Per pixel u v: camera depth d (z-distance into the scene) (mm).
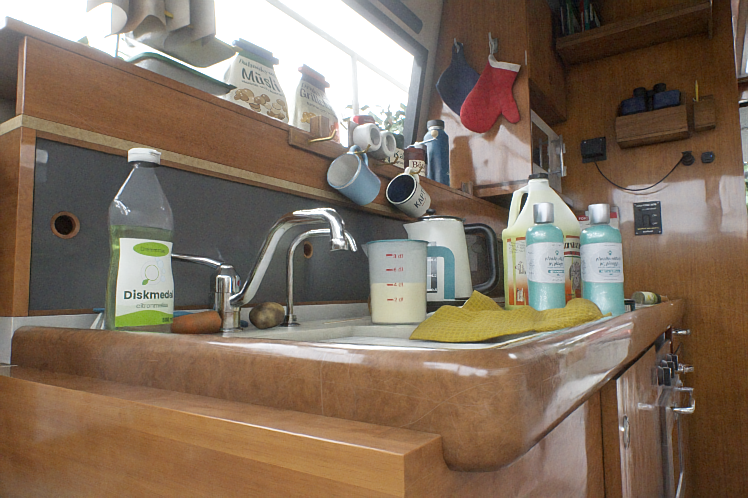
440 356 268
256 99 1003
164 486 325
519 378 265
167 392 382
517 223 986
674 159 1846
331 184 1015
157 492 328
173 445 322
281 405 323
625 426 611
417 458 237
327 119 1065
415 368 271
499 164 1686
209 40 835
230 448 292
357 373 291
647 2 1929
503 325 669
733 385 1707
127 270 523
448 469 263
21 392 451
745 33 2307
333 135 949
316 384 307
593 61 2028
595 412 575
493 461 255
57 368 494
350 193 1019
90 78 647
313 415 304
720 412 1723
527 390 271
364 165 1013
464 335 662
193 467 310
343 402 295
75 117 629
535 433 279
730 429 1704
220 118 818
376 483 234
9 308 566
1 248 589
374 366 286
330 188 1047
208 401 348
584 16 1918
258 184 879
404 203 1186
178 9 794
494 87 1694
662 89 1826
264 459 276
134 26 789
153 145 716
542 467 397
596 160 1995
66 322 606
